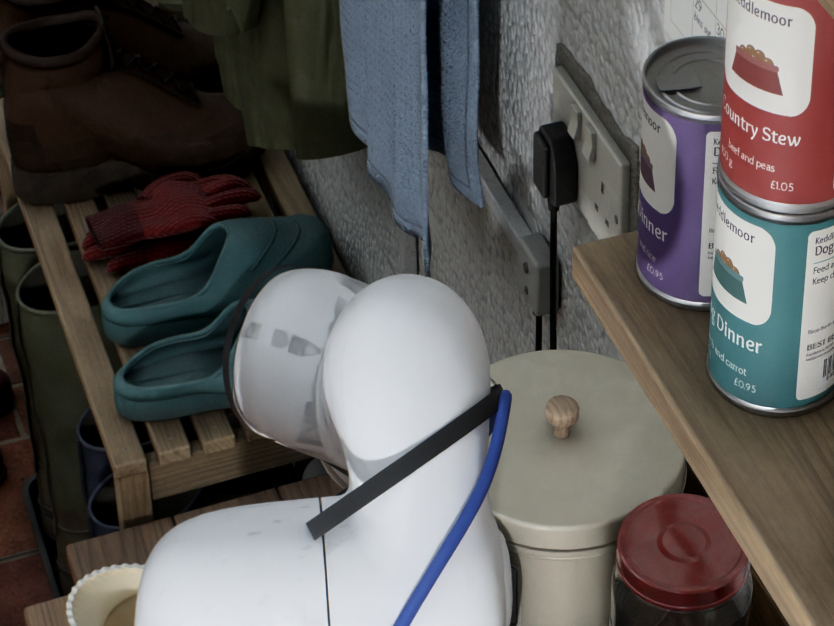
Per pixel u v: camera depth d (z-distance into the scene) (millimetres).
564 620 1672
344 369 1052
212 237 2628
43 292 2864
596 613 1676
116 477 2444
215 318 2598
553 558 1641
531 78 2012
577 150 1903
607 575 1661
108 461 2721
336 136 2354
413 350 1045
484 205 2048
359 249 2692
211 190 2729
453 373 1049
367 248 2657
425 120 1980
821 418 1235
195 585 1020
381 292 1058
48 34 2738
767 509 1179
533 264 2023
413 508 1036
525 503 1644
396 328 1047
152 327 2573
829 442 1221
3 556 3120
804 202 1166
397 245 2532
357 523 1040
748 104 1148
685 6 1634
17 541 3142
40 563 3113
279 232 2627
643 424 1716
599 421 1715
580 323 2015
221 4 2286
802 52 1121
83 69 2687
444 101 2028
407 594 1033
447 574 1037
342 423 1056
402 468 1034
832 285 1202
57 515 2971
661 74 1268
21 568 3104
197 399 2493
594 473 1672
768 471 1201
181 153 2777
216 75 2932
